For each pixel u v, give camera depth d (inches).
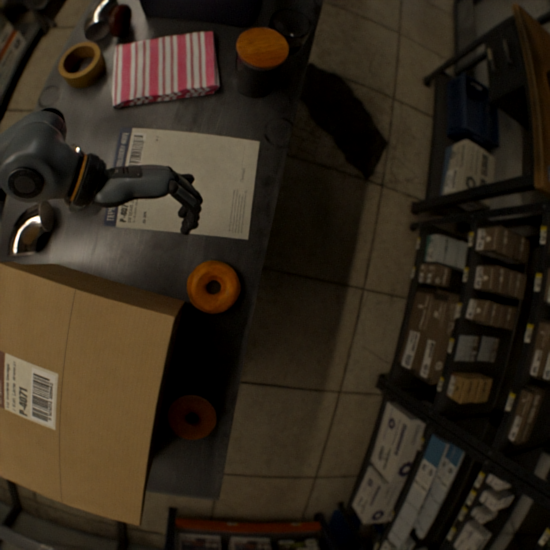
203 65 21.91
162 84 21.30
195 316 23.75
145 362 15.68
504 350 51.54
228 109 23.24
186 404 22.60
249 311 24.70
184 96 22.15
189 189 15.65
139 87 20.97
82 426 14.91
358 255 64.91
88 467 15.03
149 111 21.77
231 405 24.82
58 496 14.48
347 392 66.62
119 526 54.36
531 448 36.96
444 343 53.11
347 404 66.68
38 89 46.44
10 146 8.98
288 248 61.39
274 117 24.14
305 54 24.34
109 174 12.70
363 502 60.52
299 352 63.24
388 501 57.70
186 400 22.77
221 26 22.40
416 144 66.94
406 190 66.83
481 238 46.64
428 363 54.63
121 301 15.41
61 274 17.57
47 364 14.31
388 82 64.48
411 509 46.11
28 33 39.71
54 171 10.24
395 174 65.96
